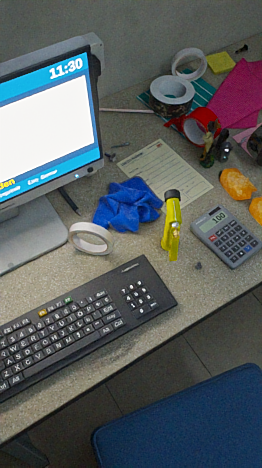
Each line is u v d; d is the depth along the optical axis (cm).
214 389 113.4
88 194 110.6
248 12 137.9
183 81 125.3
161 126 123.3
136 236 104.4
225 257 100.2
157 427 108.5
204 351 165.5
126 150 118.5
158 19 120.7
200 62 137.7
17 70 75.0
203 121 111.6
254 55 139.7
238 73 133.4
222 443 106.5
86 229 93.3
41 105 81.8
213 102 125.9
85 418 152.8
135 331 92.2
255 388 113.7
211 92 130.3
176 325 93.0
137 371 161.2
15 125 81.8
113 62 123.1
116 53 121.4
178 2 120.1
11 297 95.8
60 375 87.4
